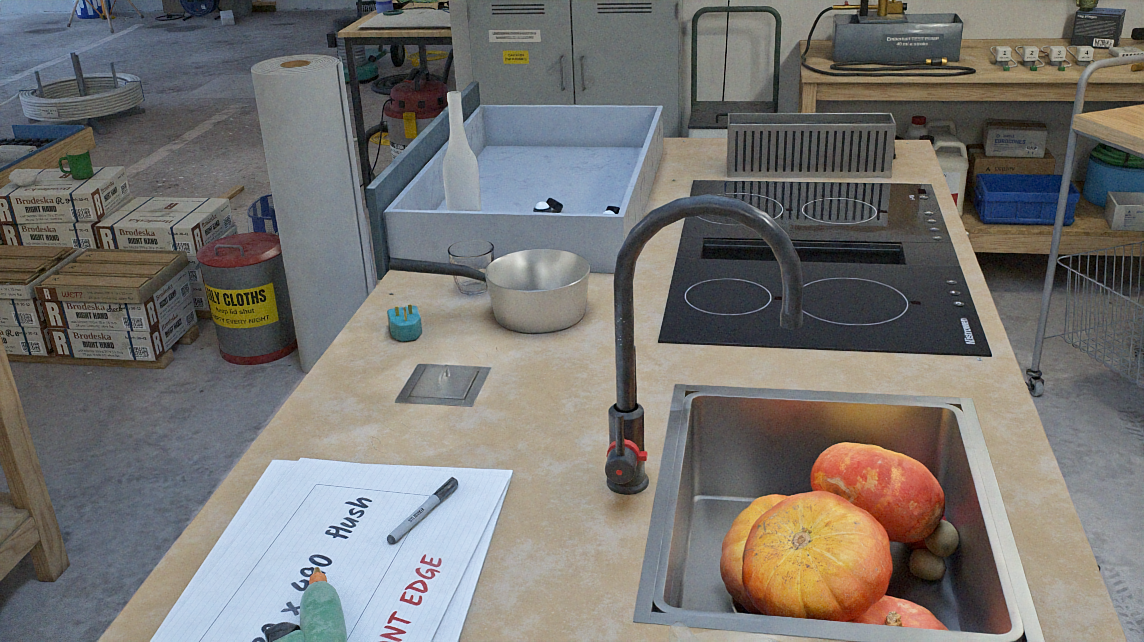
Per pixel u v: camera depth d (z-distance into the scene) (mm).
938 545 1495
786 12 4133
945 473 1620
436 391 1683
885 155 2449
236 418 3397
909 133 4113
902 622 1314
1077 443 3074
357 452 1546
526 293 1805
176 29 9141
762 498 1512
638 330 1848
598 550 1326
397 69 7501
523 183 2511
